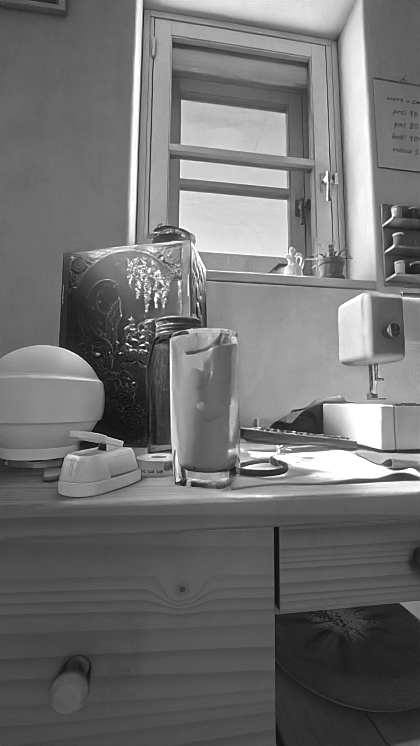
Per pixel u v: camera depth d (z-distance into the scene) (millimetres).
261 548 286
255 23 1101
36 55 838
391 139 959
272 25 1107
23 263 785
